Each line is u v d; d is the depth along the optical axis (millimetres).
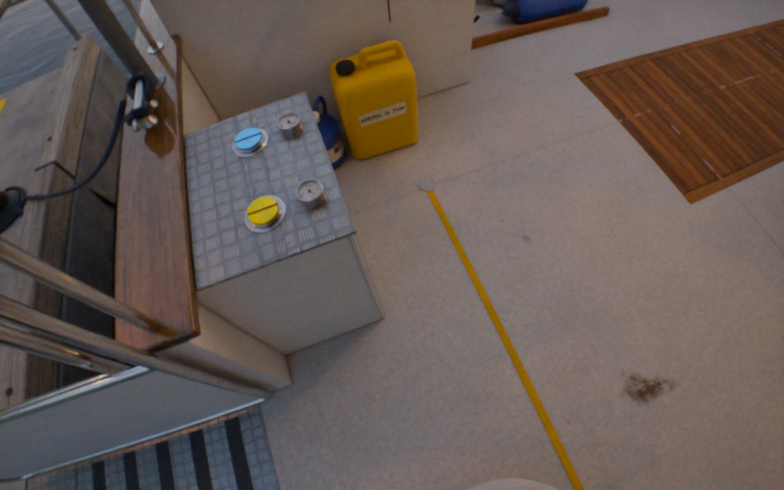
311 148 845
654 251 1295
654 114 1611
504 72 1804
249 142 848
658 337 1150
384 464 1045
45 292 1301
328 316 1068
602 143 1549
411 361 1184
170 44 1094
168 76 1007
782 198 1354
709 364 1090
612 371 1115
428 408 1112
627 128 1579
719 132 1539
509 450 1037
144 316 605
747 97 1638
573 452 1017
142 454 1086
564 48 1873
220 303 784
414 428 1088
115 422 821
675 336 1145
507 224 1395
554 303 1237
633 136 1556
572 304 1230
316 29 1297
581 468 994
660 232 1329
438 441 1065
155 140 880
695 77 1721
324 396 1150
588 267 1288
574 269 1289
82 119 1896
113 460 1078
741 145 1497
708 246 1285
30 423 649
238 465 1062
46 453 858
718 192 1392
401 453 1057
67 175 1648
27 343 489
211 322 780
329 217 751
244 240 741
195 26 1124
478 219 1414
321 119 1451
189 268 705
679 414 1031
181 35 1129
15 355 1117
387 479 1025
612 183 1448
